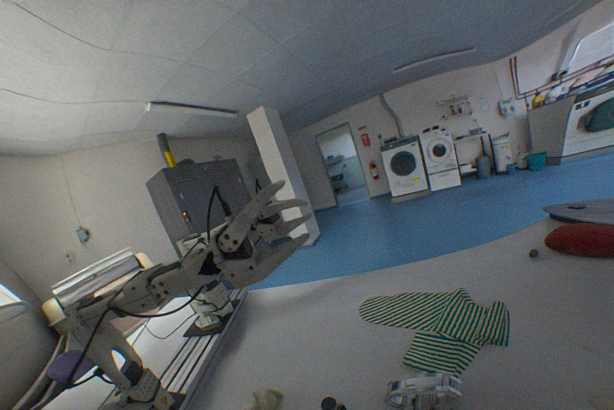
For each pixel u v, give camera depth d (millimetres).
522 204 1744
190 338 460
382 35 1655
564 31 2171
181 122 2234
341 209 4962
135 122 1736
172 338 532
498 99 2806
